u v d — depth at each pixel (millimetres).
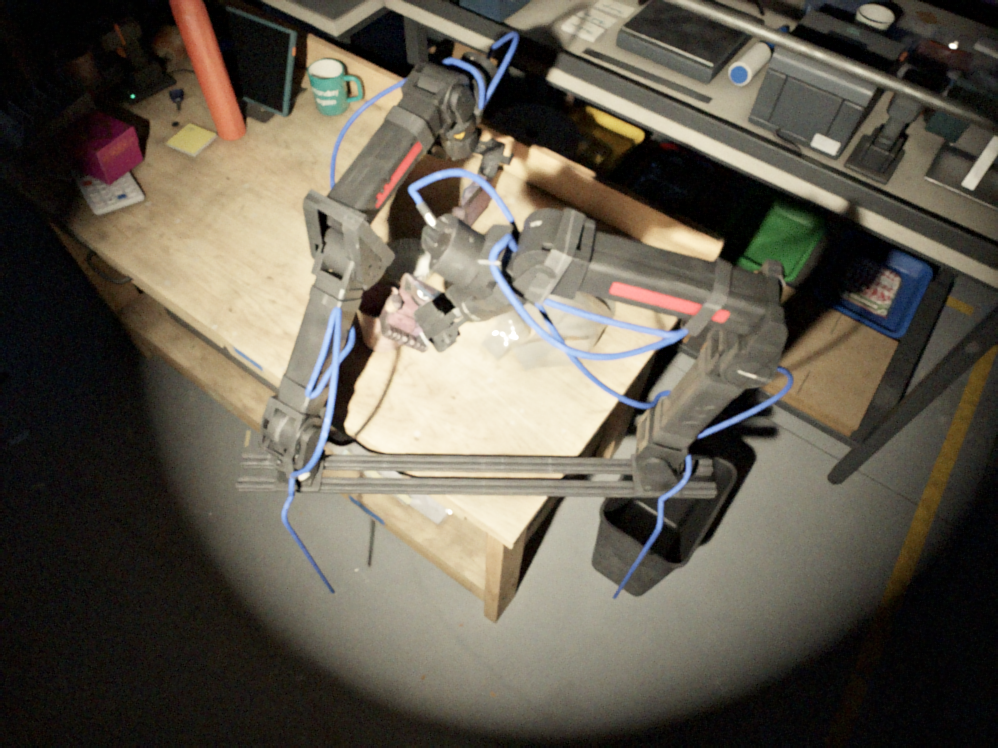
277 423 944
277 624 1710
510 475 1084
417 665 1670
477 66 953
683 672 1681
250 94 1513
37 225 2409
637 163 2361
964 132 1330
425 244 792
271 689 1629
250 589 1754
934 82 1242
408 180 1440
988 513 1936
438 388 1166
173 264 1295
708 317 684
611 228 1384
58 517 1838
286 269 1297
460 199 1415
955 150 1395
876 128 1340
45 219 1612
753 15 1654
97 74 1514
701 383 795
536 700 1636
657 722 1619
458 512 1192
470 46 1652
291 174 1439
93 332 2169
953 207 1310
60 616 1700
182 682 1629
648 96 1413
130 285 1910
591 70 1452
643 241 1365
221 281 1276
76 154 1335
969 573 1839
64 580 1748
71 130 1328
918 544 1879
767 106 1369
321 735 1580
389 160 846
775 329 665
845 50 1295
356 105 1570
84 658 1649
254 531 1837
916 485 1976
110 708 1592
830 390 1821
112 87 1562
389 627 1716
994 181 1348
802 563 1840
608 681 1665
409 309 875
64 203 1373
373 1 1638
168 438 1977
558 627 1730
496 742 1585
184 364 1833
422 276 1243
